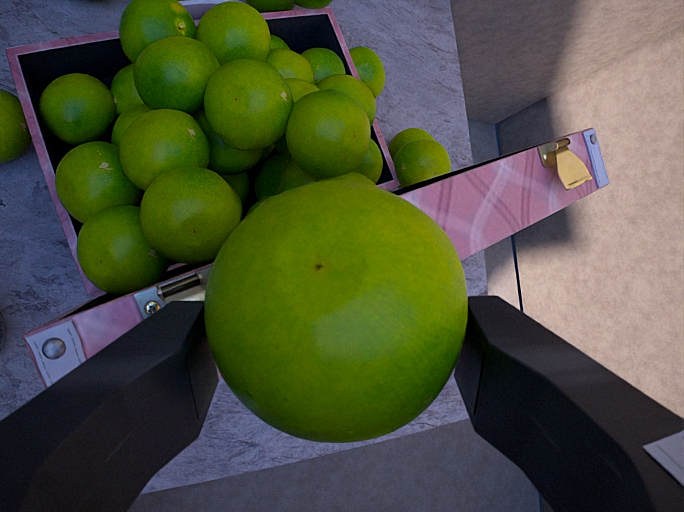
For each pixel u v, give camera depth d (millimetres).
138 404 78
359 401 76
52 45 306
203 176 252
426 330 79
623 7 991
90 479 67
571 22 1052
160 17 297
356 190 91
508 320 93
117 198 285
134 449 78
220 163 321
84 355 120
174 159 266
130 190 292
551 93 1478
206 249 255
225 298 83
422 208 182
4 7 348
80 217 286
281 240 82
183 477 360
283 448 403
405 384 78
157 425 83
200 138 280
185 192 241
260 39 325
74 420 65
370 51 450
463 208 193
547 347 84
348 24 513
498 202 204
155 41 299
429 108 549
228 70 268
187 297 130
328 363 74
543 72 1319
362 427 81
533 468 81
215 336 86
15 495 52
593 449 65
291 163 344
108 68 364
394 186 426
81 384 74
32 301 331
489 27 1062
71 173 272
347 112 277
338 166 287
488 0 954
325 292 77
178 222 240
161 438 84
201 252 255
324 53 403
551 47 1172
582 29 1086
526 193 214
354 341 74
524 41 1135
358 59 442
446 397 494
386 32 538
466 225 193
